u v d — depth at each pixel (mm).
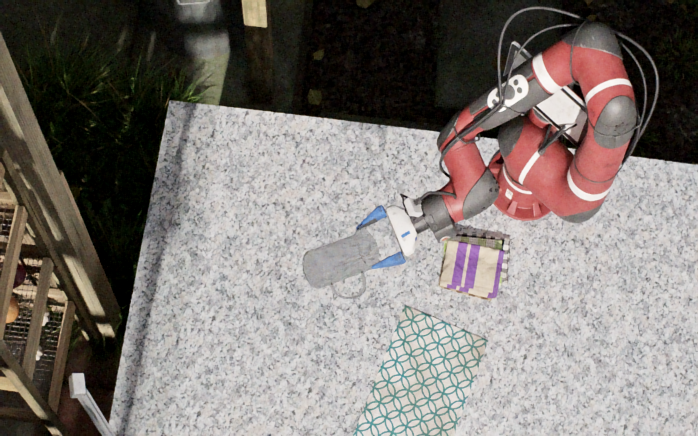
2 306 2607
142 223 3863
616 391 2936
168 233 3088
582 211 2727
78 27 4164
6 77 2299
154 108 3983
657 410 2917
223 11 3888
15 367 2724
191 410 2899
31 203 2751
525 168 2785
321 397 2919
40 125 3862
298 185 3150
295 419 2895
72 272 3130
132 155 3966
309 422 2893
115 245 3704
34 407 2979
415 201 2625
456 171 2673
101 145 3950
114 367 3665
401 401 2916
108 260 3771
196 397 2912
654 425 2901
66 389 3633
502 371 2953
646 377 2951
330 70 4110
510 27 4194
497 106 2580
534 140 2783
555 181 2751
